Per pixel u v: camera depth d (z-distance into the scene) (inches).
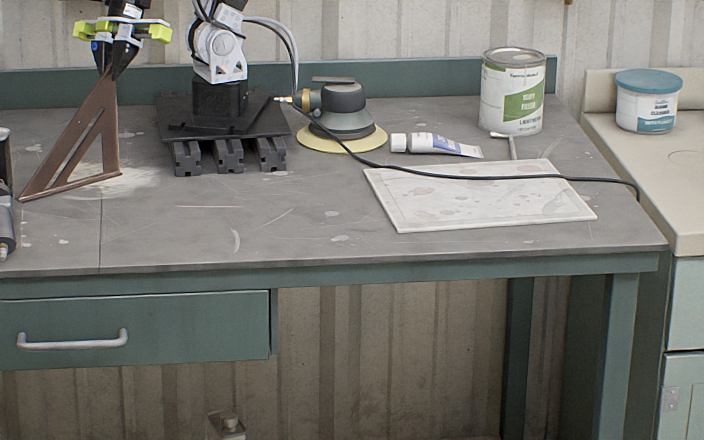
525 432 124.56
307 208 90.92
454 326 119.93
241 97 98.74
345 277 85.83
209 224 88.58
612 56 112.71
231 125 97.28
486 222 88.81
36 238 86.44
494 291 118.12
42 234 86.95
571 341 118.01
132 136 101.57
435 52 111.08
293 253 85.12
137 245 85.78
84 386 117.69
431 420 122.88
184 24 107.28
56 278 83.65
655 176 100.68
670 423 98.08
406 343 119.97
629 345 90.72
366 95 109.01
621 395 92.00
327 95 99.55
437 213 89.83
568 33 111.58
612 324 90.01
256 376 119.43
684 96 112.21
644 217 90.40
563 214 90.03
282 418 120.94
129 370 117.64
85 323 84.91
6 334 84.56
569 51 112.13
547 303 120.01
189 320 85.64
